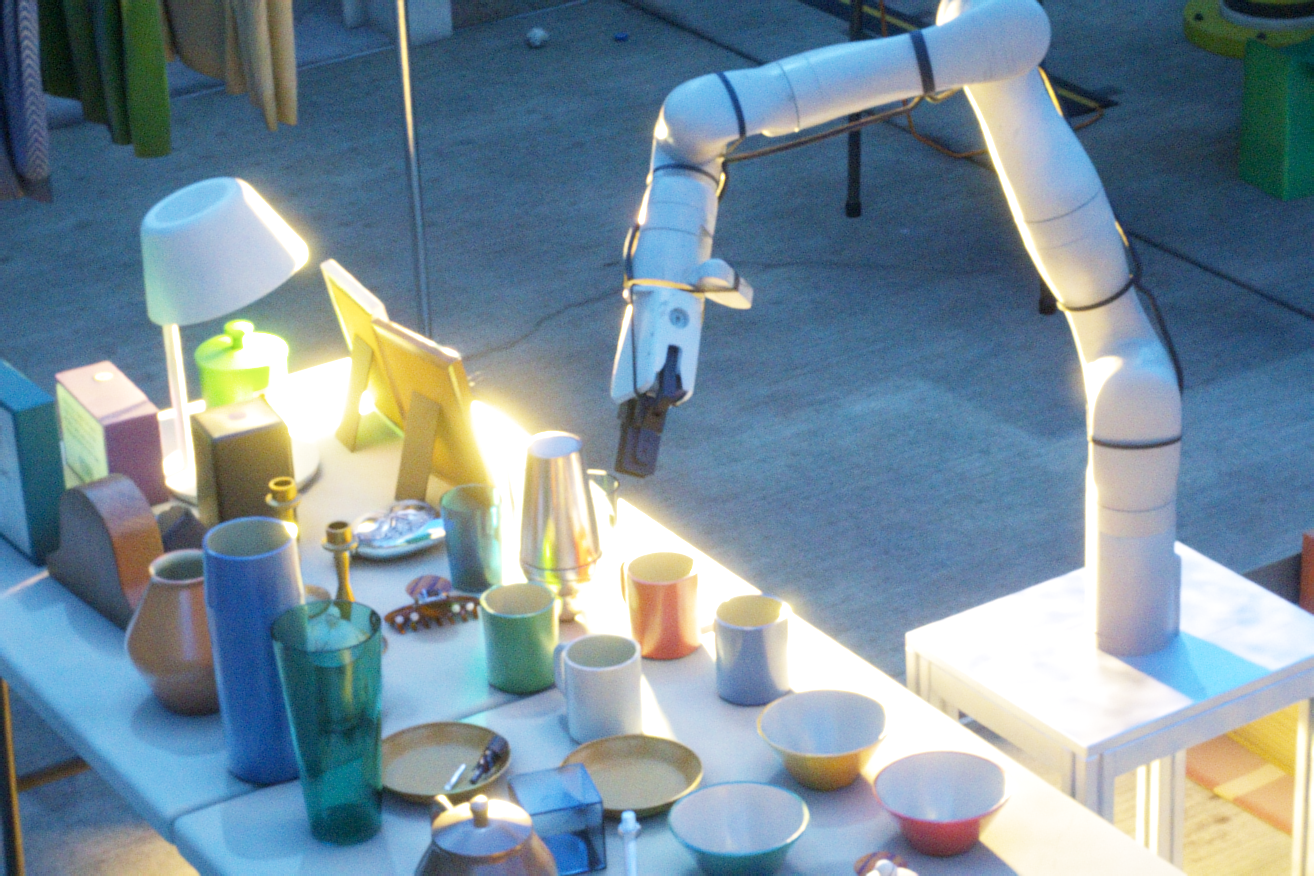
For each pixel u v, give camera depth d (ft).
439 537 13.132
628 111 24.510
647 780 11.599
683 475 19.242
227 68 18.242
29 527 13.115
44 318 21.562
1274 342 20.562
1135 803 15.985
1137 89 24.551
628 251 10.950
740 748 11.791
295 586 11.447
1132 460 11.786
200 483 13.181
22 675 12.460
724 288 10.853
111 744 11.958
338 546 12.285
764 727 11.552
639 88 24.931
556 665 11.993
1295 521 18.473
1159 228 22.216
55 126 24.704
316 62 25.718
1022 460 19.257
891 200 22.809
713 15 26.339
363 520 13.148
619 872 11.118
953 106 24.365
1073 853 11.120
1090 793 11.667
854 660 12.311
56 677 12.399
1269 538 18.308
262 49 17.762
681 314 10.844
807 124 11.132
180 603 11.914
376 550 13.050
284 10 17.737
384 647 12.487
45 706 12.311
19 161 17.346
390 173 23.589
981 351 20.595
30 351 21.109
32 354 21.067
